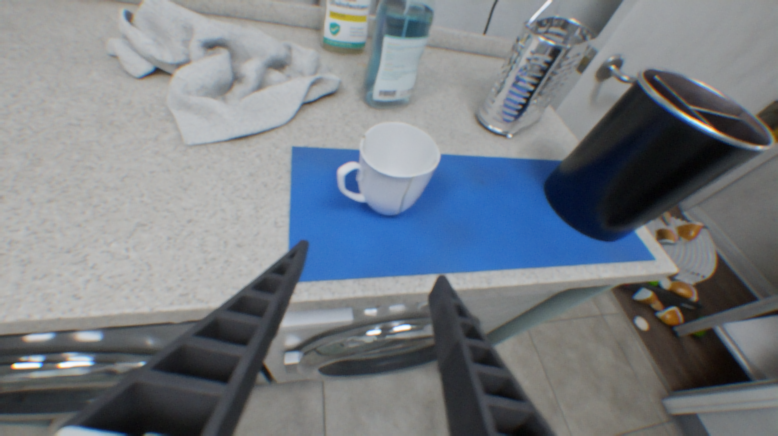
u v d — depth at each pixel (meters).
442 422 1.041
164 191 0.324
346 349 0.541
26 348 0.431
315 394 1.014
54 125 0.346
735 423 1.030
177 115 0.389
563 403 1.163
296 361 0.616
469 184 0.429
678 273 1.506
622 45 0.681
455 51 0.710
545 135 0.563
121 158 0.338
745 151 0.281
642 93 0.316
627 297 1.548
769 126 3.299
